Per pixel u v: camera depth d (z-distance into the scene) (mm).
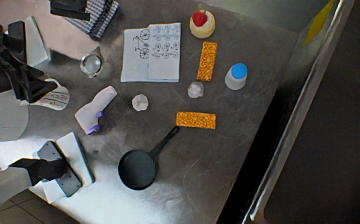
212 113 607
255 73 593
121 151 651
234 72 496
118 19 686
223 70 610
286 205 502
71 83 702
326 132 498
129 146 647
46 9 744
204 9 634
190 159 609
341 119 493
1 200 457
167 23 653
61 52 718
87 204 660
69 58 710
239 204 663
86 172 652
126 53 658
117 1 692
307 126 506
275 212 506
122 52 674
